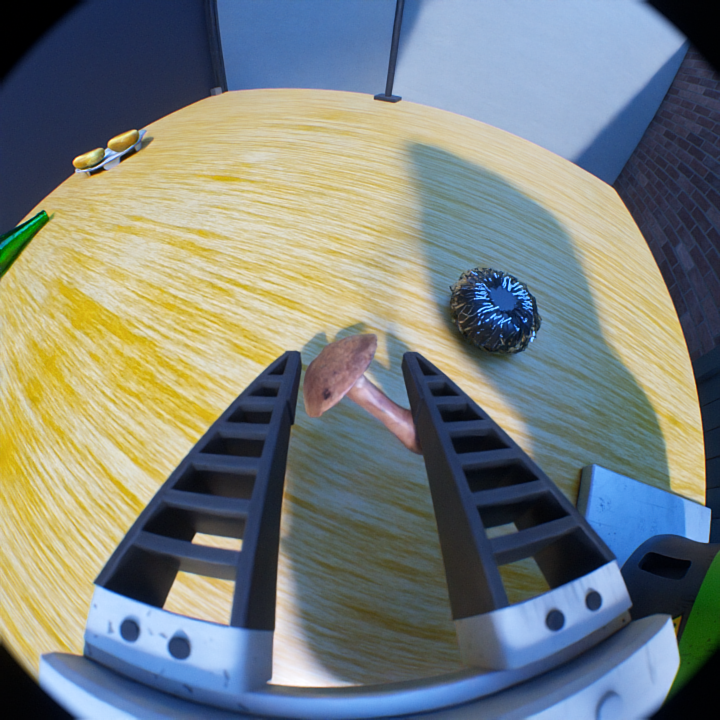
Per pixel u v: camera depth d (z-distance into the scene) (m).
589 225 0.324
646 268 0.303
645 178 1.125
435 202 0.283
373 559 0.130
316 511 0.141
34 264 0.218
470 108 1.745
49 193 0.327
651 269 0.306
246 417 0.083
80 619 0.076
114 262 0.217
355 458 0.156
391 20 1.134
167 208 0.259
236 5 0.416
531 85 1.319
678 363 0.216
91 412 0.148
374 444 0.160
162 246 0.227
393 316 0.203
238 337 0.186
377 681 0.093
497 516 0.061
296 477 0.148
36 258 0.224
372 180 0.295
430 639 0.107
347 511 0.142
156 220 0.248
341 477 0.150
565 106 1.317
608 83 0.938
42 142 0.237
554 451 0.163
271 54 0.721
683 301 0.794
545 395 0.183
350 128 0.391
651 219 1.085
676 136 0.713
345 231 0.244
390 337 0.194
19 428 0.128
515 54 1.152
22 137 0.182
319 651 0.101
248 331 0.189
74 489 0.121
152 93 0.423
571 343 0.208
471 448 0.080
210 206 0.259
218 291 0.203
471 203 0.292
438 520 0.067
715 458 0.435
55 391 0.150
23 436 0.126
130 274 0.209
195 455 0.060
